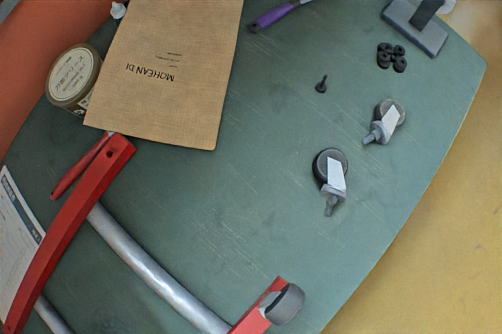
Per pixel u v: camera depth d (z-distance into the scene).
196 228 0.440
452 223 1.237
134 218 0.441
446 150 0.463
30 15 0.323
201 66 0.475
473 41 1.407
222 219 0.443
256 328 0.357
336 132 0.465
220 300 0.424
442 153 0.462
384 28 0.499
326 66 0.483
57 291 0.417
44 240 0.368
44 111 0.469
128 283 0.424
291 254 0.436
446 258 1.211
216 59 0.475
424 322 1.162
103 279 0.424
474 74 0.490
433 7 0.407
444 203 1.251
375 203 0.448
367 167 0.457
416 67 0.487
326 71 0.481
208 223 0.442
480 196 1.258
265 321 0.358
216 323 0.390
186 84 0.469
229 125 0.465
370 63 0.486
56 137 0.461
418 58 0.491
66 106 0.391
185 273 0.429
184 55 0.474
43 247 0.366
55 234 0.370
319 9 0.503
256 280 0.429
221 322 0.396
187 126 0.458
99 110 0.404
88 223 0.438
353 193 0.450
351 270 0.432
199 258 0.433
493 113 1.331
